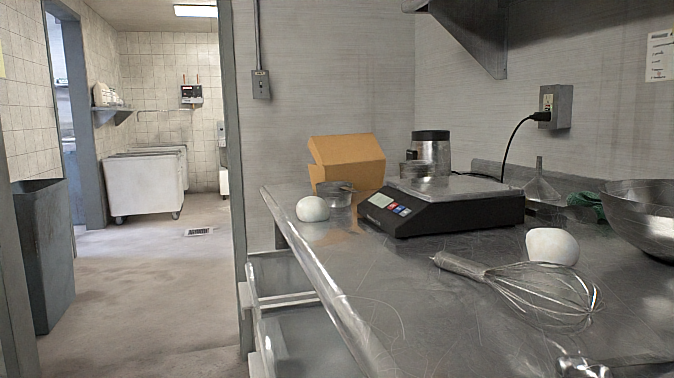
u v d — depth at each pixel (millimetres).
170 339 2149
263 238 1880
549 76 1164
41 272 2157
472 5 1280
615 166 988
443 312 452
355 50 1857
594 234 710
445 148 1196
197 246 3678
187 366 1912
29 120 2789
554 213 744
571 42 1084
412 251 651
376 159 1166
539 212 783
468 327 420
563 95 1083
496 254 627
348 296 498
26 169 2695
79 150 4164
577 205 781
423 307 465
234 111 1755
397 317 444
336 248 676
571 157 1112
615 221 582
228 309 2467
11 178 2490
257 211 1854
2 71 2465
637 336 393
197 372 1865
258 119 1794
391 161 1983
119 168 4352
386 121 1946
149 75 5859
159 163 4446
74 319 2387
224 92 1738
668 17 847
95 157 4221
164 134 6030
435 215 713
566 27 1096
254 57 1751
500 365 356
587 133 1057
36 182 2536
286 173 1862
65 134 5677
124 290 2776
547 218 758
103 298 2659
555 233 575
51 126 3159
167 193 4523
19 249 1757
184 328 2258
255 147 1809
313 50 1809
